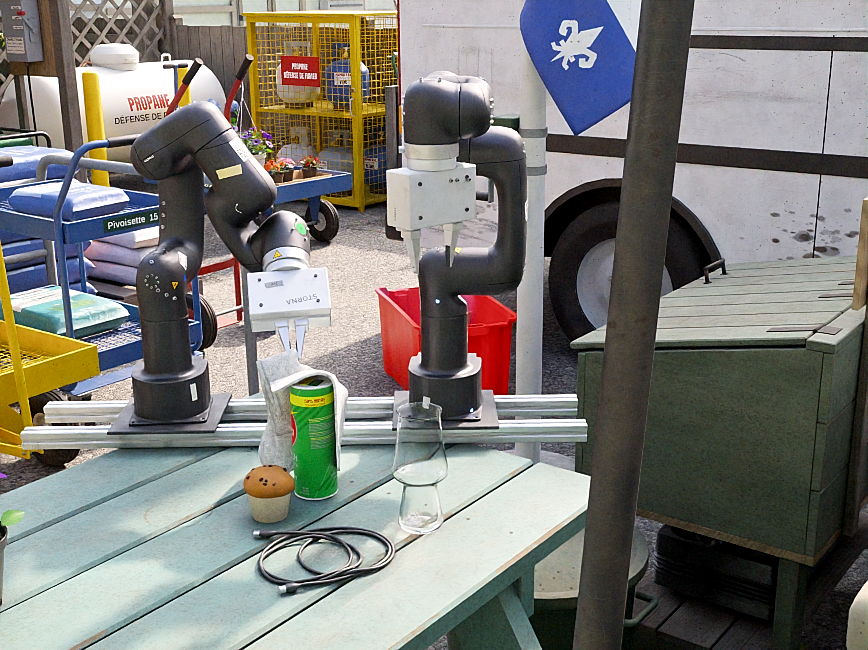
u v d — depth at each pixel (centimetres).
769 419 202.8
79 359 340.7
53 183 408.3
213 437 187.5
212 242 683.9
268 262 176.5
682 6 63.4
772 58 374.8
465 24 443.8
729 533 213.3
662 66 63.9
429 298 184.5
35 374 328.7
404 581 144.3
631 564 205.0
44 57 717.6
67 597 141.6
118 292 525.5
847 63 360.9
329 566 148.3
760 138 383.7
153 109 838.4
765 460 205.2
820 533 204.8
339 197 799.6
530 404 198.5
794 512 204.3
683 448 214.9
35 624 135.7
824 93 367.4
